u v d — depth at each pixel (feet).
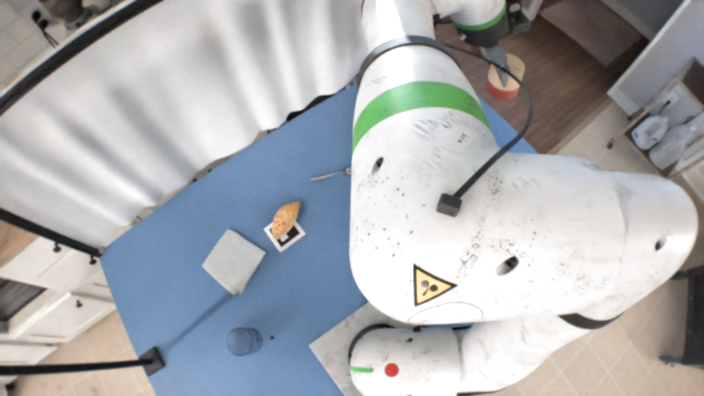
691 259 4.884
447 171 0.592
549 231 0.536
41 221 1.995
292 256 2.675
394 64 0.857
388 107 0.756
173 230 2.774
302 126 3.172
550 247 0.534
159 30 1.651
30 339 3.423
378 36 1.136
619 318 4.574
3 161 1.472
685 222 0.561
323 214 2.813
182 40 1.812
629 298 0.679
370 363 1.570
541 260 0.536
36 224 1.908
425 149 0.632
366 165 0.716
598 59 6.989
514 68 2.142
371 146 0.730
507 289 0.554
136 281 2.587
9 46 2.263
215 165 3.560
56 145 1.721
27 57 2.503
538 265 0.538
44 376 4.240
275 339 2.416
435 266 0.546
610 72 6.849
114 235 3.236
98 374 4.346
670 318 4.475
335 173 2.919
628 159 5.813
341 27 2.643
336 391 2.259
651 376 4.109
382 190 0.631
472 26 1.567
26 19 2.217
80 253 3.034
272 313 2.495
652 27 7.261
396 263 0.572
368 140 0.753
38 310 3.244
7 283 2.720
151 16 1.547
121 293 2.541
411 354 1.591
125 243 2.727
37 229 1.897
